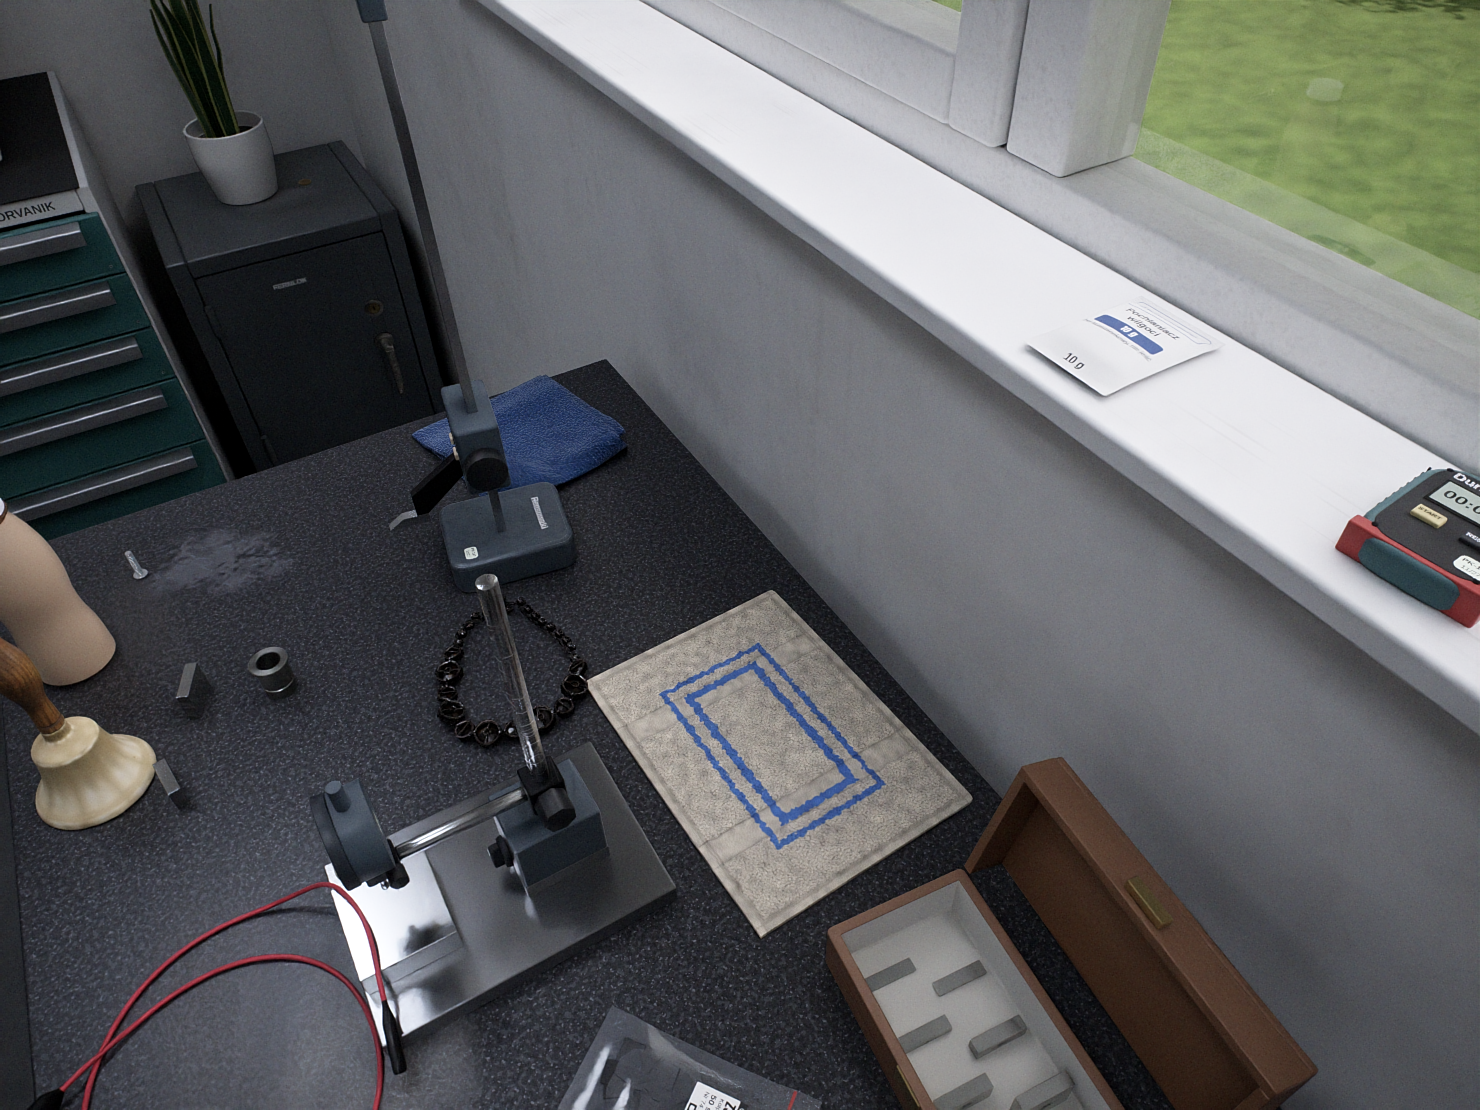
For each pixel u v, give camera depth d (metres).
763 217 0.823
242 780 0.772
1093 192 0.664
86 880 0.715
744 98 0.884
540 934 0.664
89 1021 0.645
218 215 1.969
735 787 0.756
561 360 1.492
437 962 0.652
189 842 0.735
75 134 1.732
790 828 0.731
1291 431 0.537
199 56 1.824
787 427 0.926
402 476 1.028
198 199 2.021
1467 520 0.459
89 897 0.706
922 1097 0.567
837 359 0.804
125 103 2.003
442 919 0.652
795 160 0.791
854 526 0.884
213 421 2.276
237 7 2.004
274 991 0.657
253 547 0.957
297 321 2.007
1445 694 0.425
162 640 0.875
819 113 0.857
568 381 1.143
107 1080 0.620
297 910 0.696
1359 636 0.451
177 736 0.802
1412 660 0.432
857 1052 0.624
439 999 0.635
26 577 0.768
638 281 1.112
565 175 1.188
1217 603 0.551
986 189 0.740
